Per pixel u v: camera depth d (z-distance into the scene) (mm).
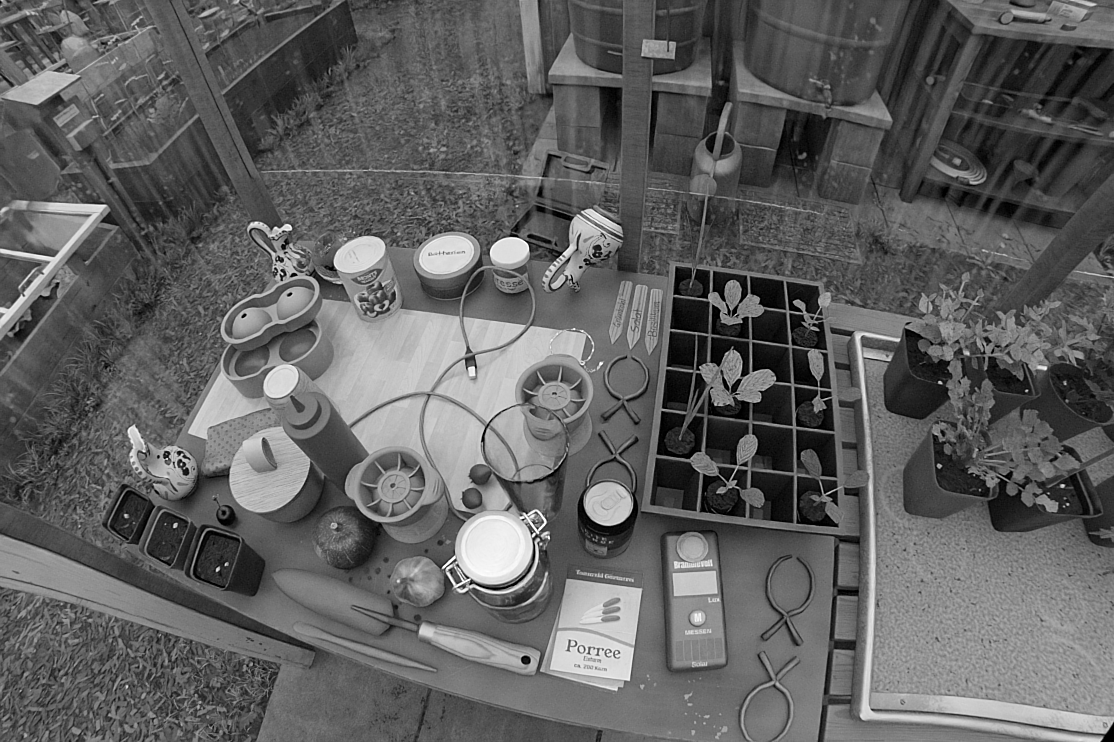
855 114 1714
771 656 475
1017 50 1724
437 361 726
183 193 2216
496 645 485
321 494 624
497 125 2561
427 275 760
